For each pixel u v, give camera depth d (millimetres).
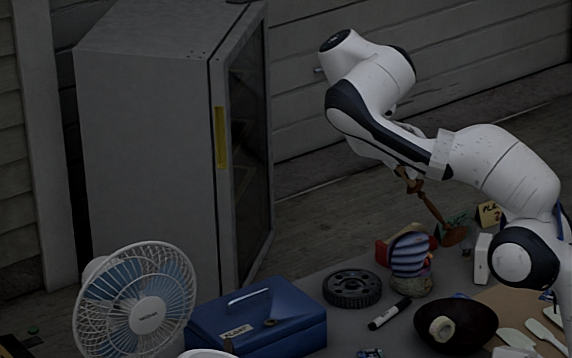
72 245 4821
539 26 6087
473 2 5826
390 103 2662
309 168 5531
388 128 2616
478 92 6033
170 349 3245
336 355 3208
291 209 5268
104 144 4512
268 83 4802
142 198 4567
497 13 5921
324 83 5538
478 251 3391
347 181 5436
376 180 5436
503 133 2611
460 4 5796
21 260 4765
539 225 2591
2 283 4783
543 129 5752
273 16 5284
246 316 3176
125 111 4440
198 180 4488
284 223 5184
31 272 4831
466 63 5926
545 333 3235
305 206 5284
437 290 3419
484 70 5999
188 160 4464
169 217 4575
